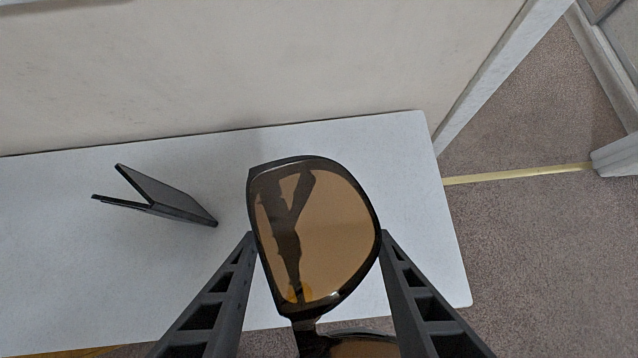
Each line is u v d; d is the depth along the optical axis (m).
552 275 1.093
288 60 0.359
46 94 0.372
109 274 0.403
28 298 0.396
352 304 0.374
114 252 0.413
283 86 0.408
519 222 1.170
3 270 0.412
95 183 0.454
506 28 0.346
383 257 0.119
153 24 0.289
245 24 0.300
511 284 1.089
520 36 0.342
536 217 1.174
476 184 1.236
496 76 0.417
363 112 0.503
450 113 0.532
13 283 0.404
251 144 0.466
